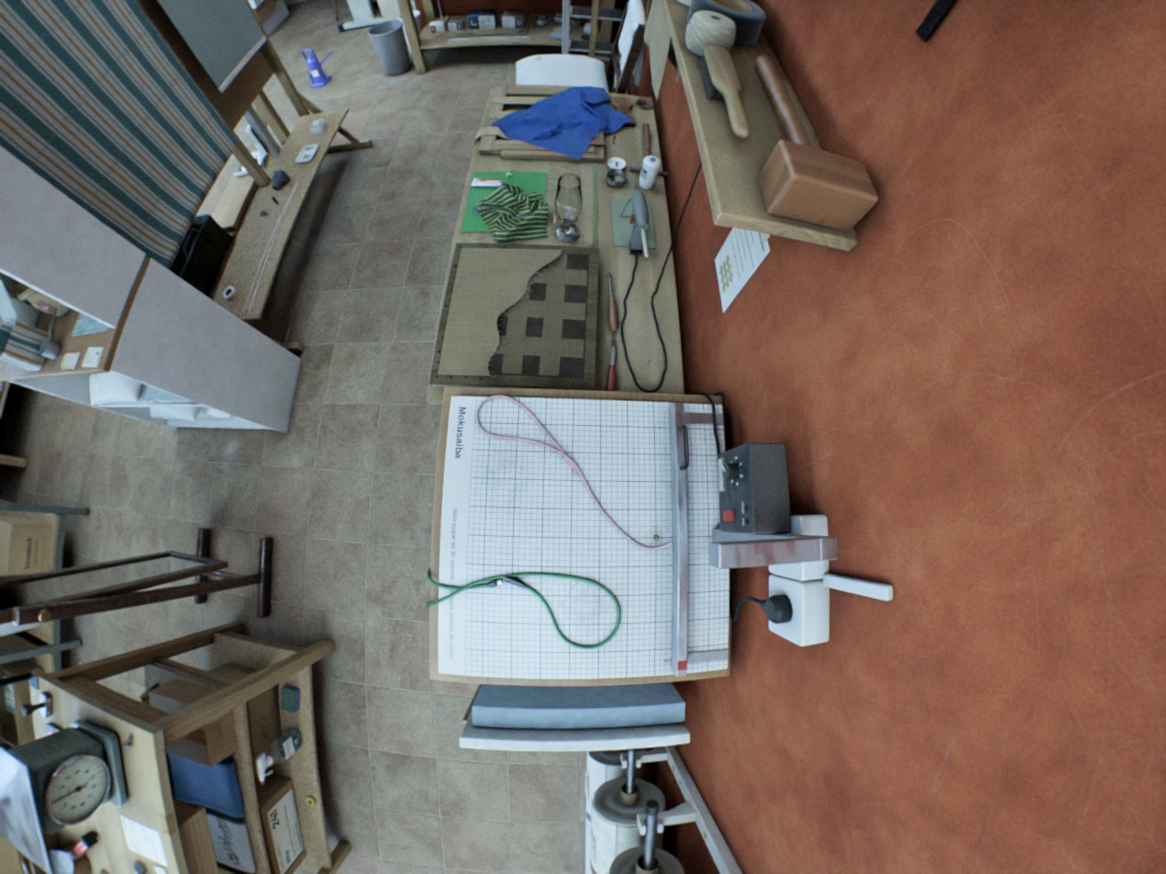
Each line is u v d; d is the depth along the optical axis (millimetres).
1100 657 117
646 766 1176
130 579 750
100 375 894
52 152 437
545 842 1160
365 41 2167
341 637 1297
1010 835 127
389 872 1057
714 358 827
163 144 781
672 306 991
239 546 1330
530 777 1230
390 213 1741
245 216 1470
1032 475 184
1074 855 82
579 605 598
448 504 618
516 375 861
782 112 357
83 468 1299
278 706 1049
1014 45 134
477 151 1082
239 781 738
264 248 1328
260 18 1997
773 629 464
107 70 490
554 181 1067
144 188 765
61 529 1085
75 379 869
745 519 458
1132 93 75
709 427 680
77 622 1113
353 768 1170
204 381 985
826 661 394
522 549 611
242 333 1145
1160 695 76
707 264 855
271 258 1319
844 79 328
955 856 159
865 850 247
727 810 557
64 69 371
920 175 261
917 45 217
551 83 1255
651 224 1049
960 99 196
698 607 609
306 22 2278
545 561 610
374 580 1362
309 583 1332
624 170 1099
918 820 206
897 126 273
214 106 963
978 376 231
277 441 1446
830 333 430
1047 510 171
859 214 327
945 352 263
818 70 369
